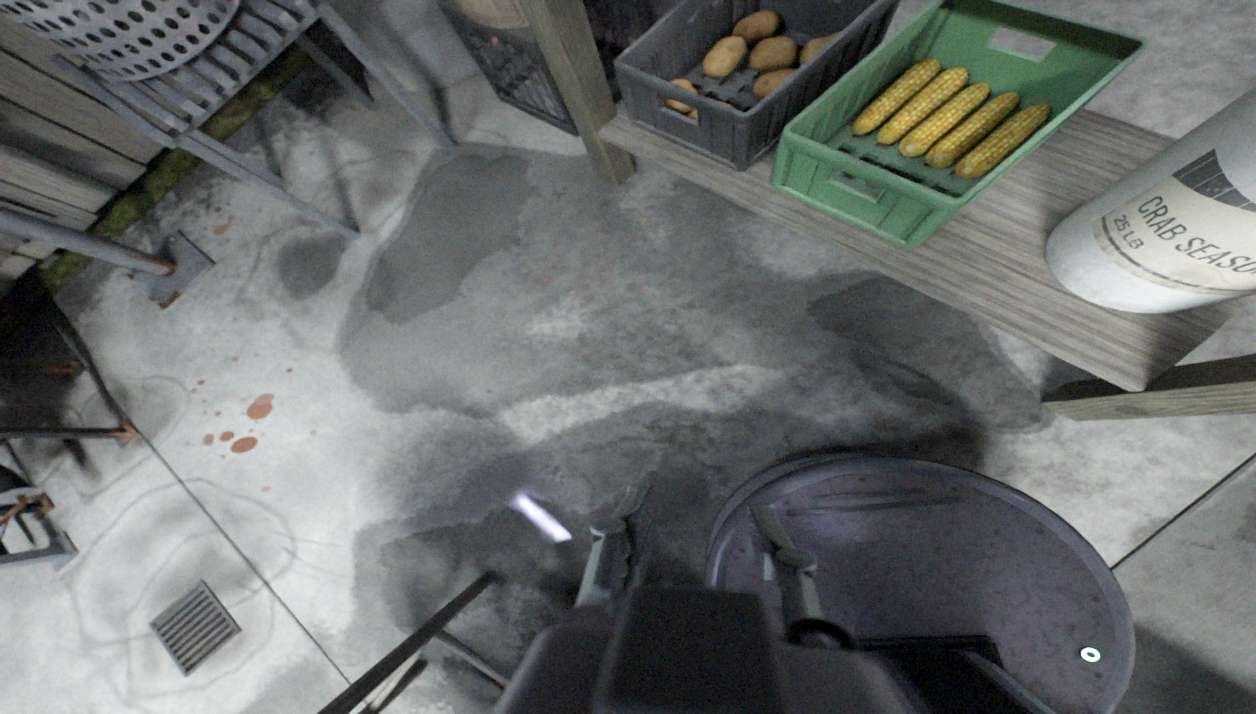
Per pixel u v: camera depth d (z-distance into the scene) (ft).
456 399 3.409
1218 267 1.548
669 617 0.277
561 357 3.292
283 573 3.422
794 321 2.978
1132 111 2.794
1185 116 2.723
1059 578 1.714
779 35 2.662
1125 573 2.337
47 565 3.953
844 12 2.370
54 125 3.935
